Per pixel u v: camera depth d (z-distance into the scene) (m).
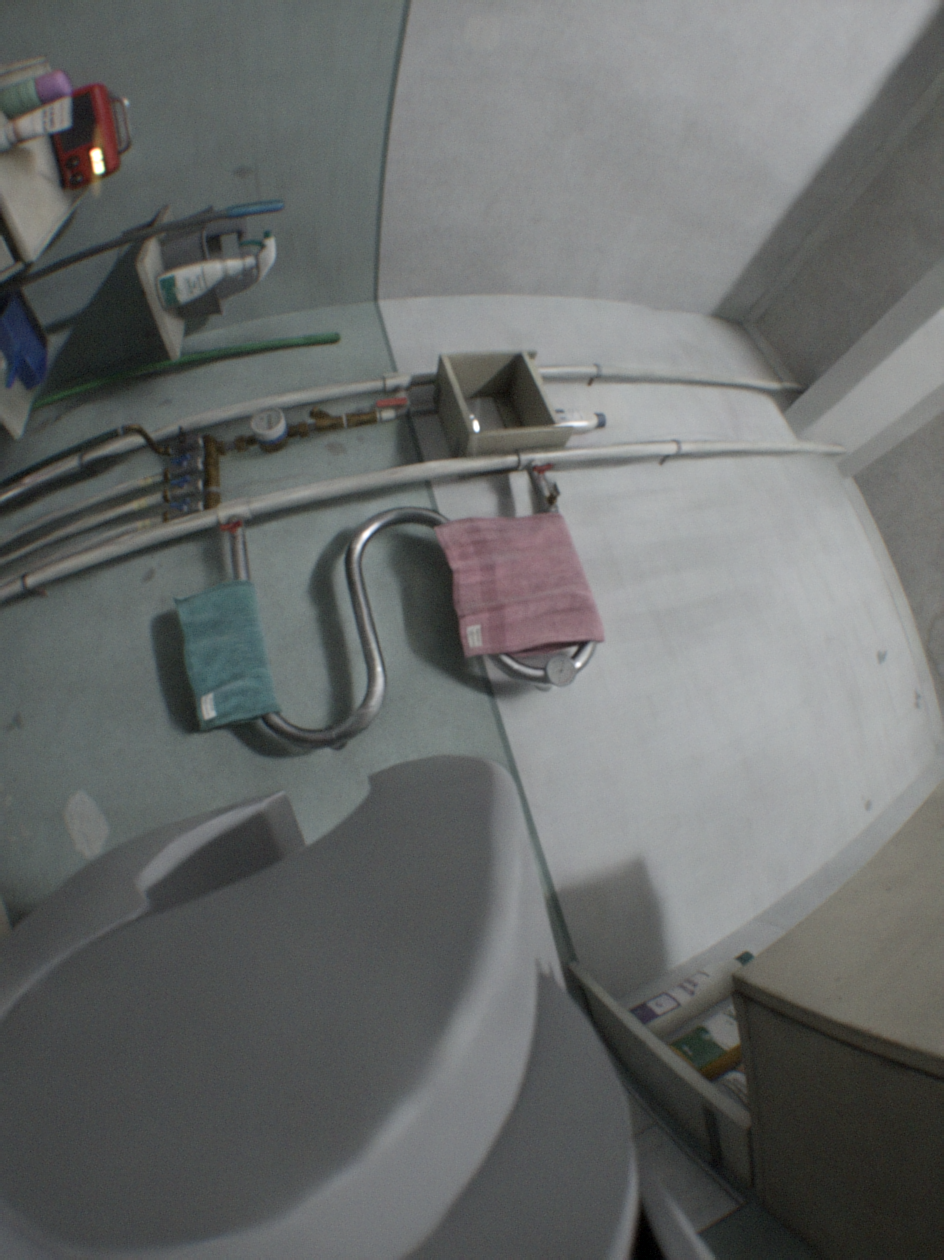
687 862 0.850
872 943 0.200
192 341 0.913
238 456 0.863
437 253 0.961
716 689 0.964
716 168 0.744
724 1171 0.253
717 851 0.870
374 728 0.793
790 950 0.243
